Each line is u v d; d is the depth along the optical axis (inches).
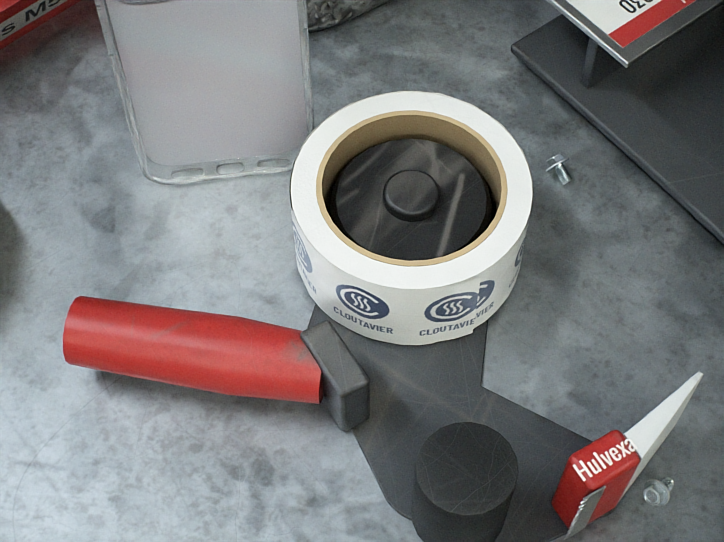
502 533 19.30
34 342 21.25
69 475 19.97
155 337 19.48
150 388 20.79
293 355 19.33
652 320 21.37
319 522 19.55
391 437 20.18
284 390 19.44
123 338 19.53
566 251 22.11
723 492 19.69
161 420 20.49
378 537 19.41
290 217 22.53
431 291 19.38
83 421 20.48
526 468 19.86
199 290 21.77
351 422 19.98
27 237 22.37
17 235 22.40
